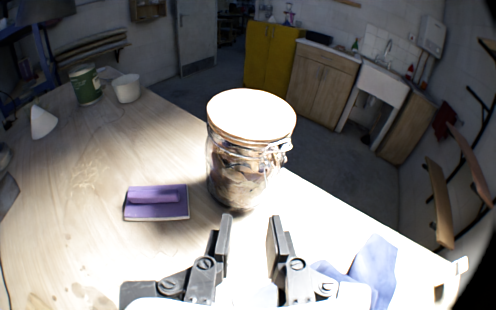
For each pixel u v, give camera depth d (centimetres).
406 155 106.3
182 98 227.6
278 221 9.7
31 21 17.8
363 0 112.6
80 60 138.7
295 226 23.0
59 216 21.0
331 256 17.7
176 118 46.0
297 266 6.1
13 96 54.5
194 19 242.4
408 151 103.5
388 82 104.6
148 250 20.0
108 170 31.4
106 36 150.3
